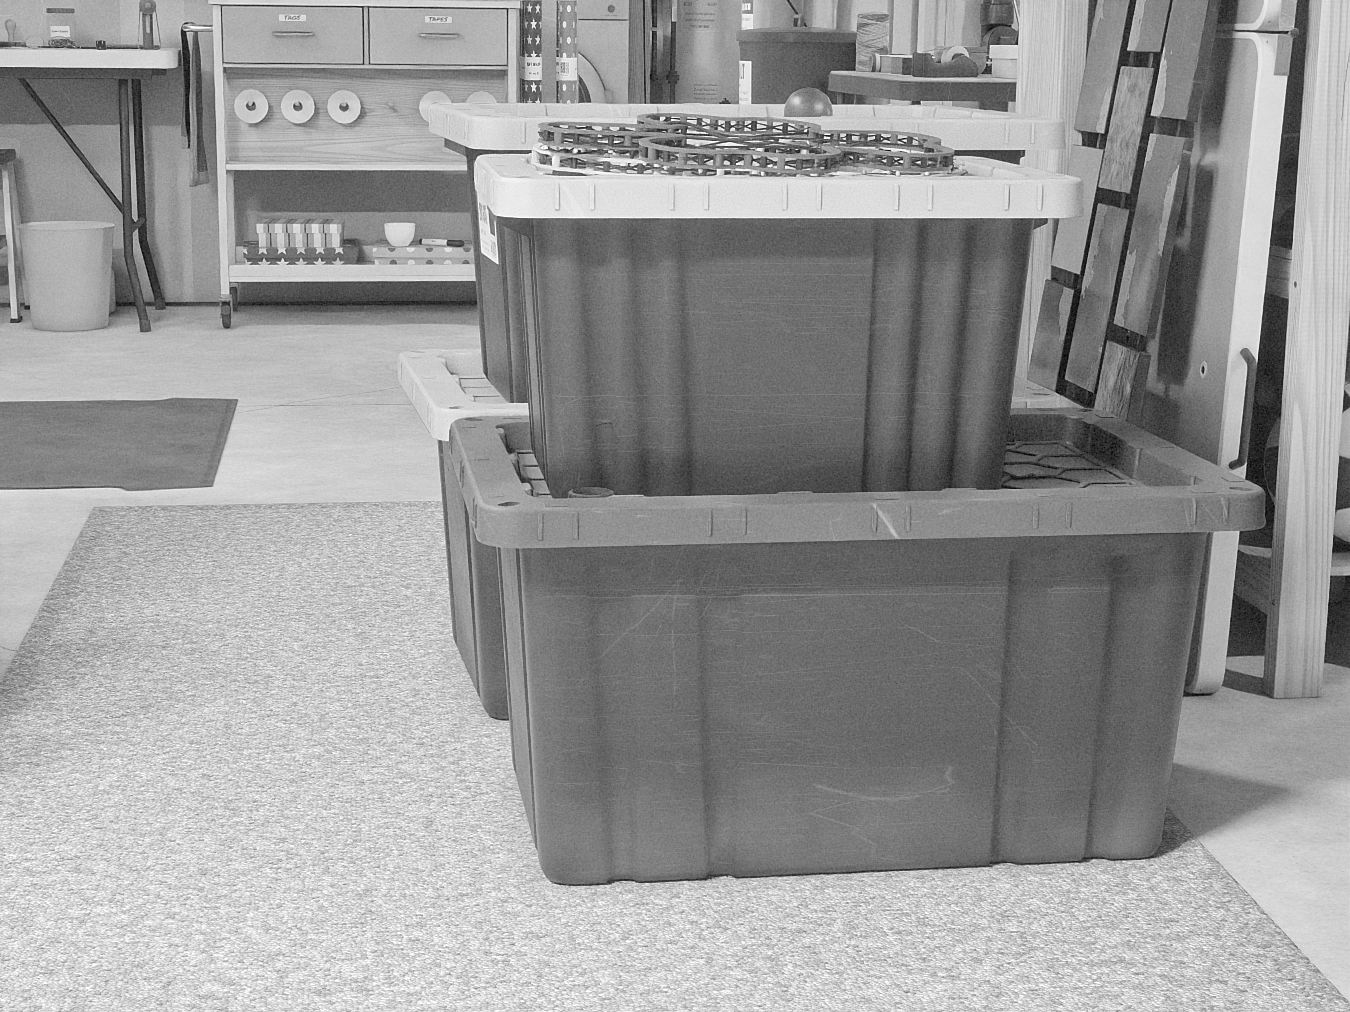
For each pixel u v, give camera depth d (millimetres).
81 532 3677
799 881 2218
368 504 3919
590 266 2118
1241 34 2731
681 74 9221
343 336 6032
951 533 2108
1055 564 2180
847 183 2087
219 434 4566
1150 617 2210
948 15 6841
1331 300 2745
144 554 3544
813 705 2179
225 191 6060
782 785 2197
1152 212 2809
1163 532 2141
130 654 2984
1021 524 2118
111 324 6216
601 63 8842
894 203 2094
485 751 2603
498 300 2743
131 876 2211
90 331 6072
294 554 3556
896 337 2169
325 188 6617
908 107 3052
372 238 6666
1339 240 2730
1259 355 3459
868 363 2179
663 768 2173
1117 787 2260
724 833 2210
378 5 6003
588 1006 1930
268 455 4365
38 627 3098
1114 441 2452
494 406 2586
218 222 6595
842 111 3035
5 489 4021
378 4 6002
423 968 2003
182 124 6193
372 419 4774
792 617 2152
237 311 6526
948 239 2155
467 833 2339
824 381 2171
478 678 2780
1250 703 2824
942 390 2190
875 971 2008
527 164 2251
